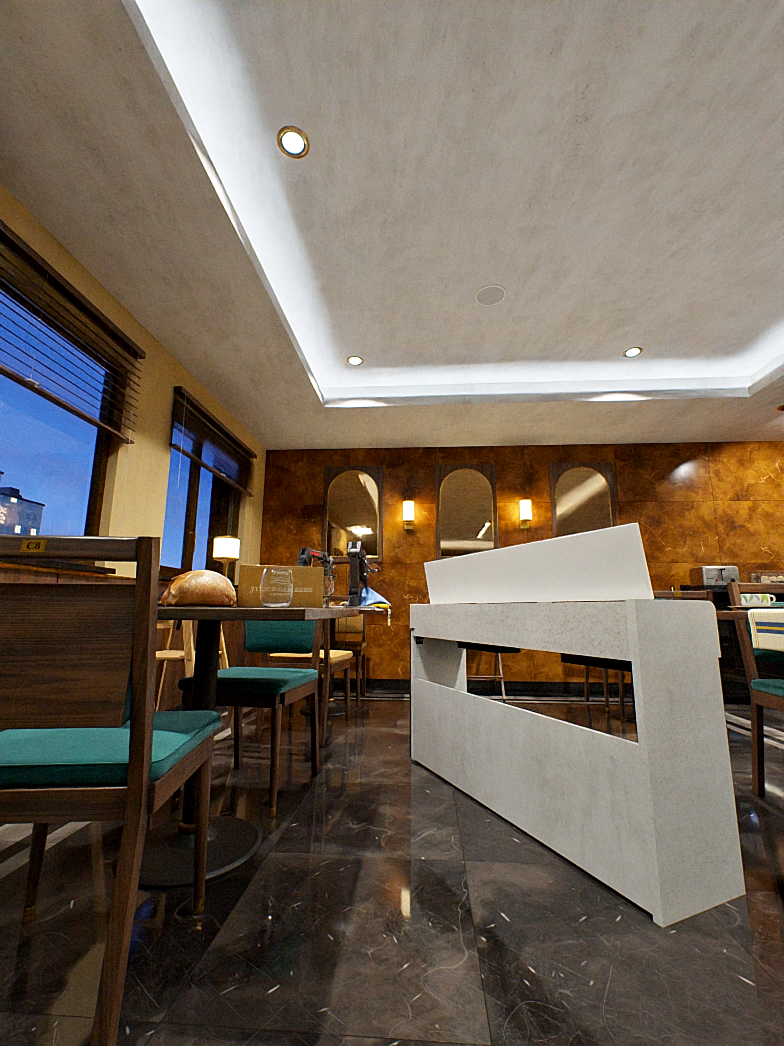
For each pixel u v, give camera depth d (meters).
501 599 1.920
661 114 1.791
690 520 4.453
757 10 1.480
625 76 1.665
